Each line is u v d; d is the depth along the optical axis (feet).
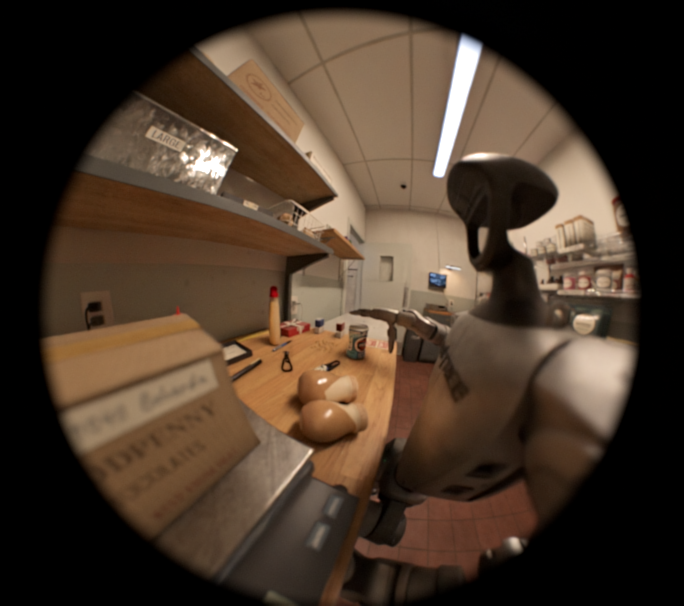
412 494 0.275
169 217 0.362
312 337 2.137
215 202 0.489
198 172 0.295
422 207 6.202
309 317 3.749
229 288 1.593
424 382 5.010
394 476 0.445
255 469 0.192
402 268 7.377
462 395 0.211
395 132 1.790
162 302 0.675
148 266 0.456
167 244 0.605
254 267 1.962
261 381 0.948
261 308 2.237
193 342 0.214
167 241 0.594
